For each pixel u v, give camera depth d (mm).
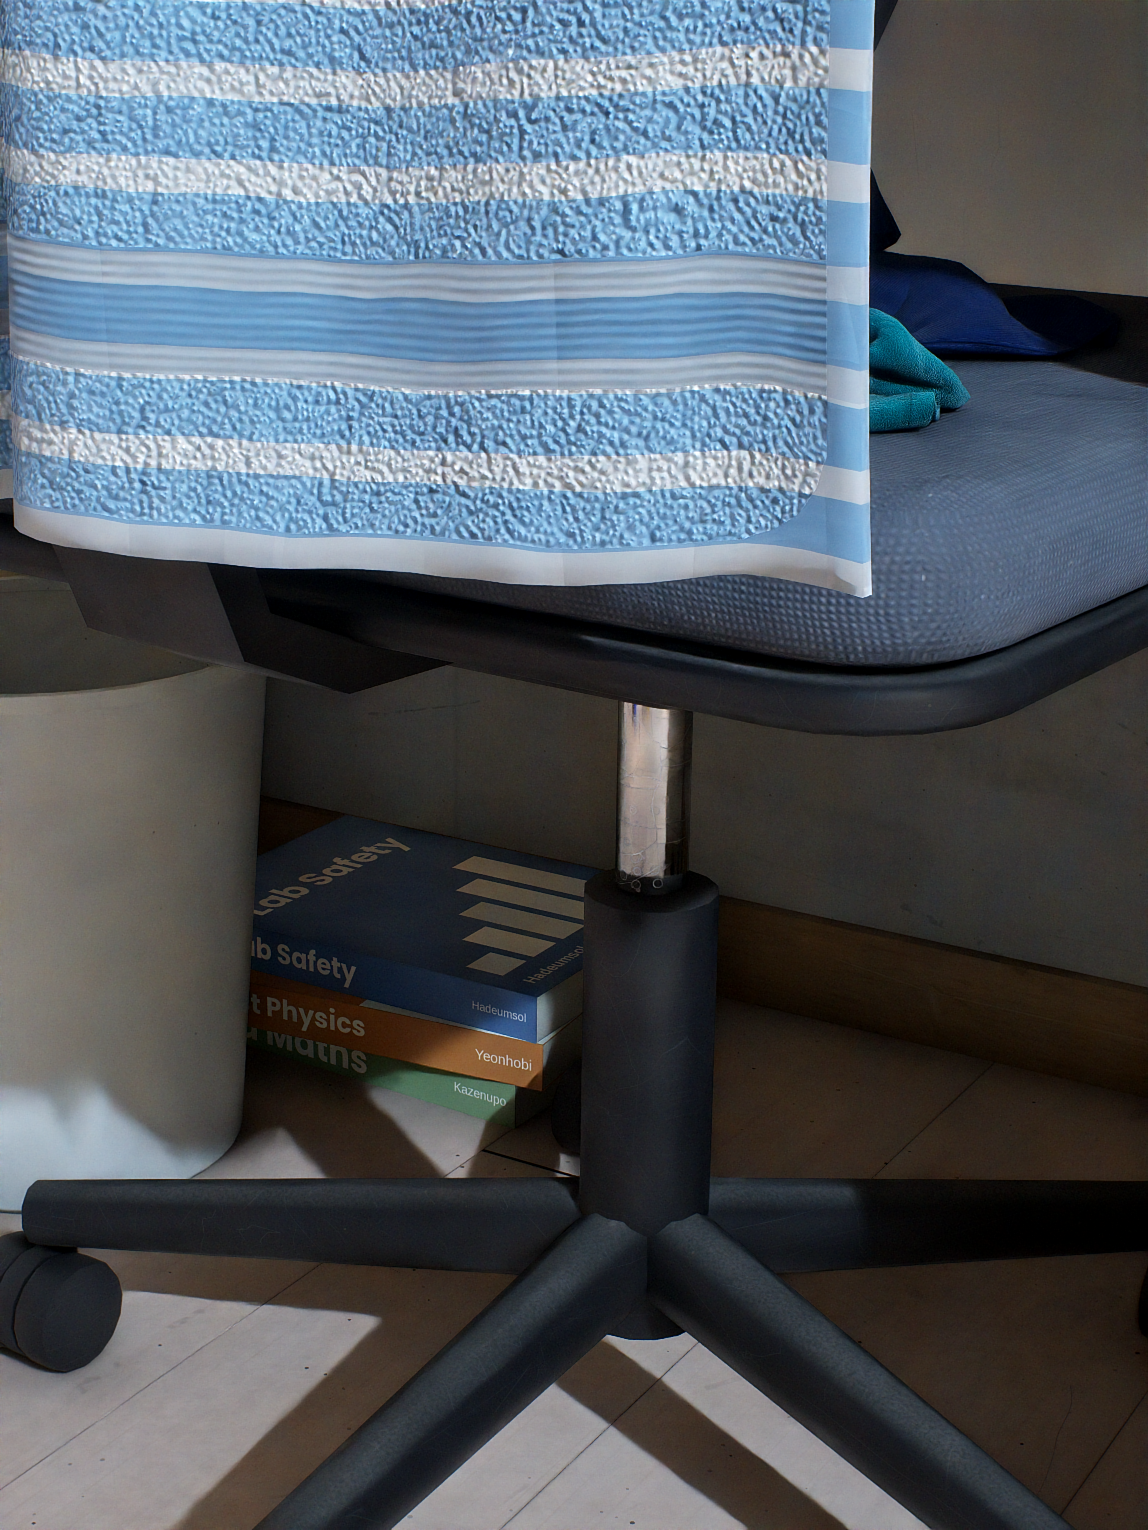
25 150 602
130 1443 1027
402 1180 1019
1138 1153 1292
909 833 1398
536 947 1342
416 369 589
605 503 576
